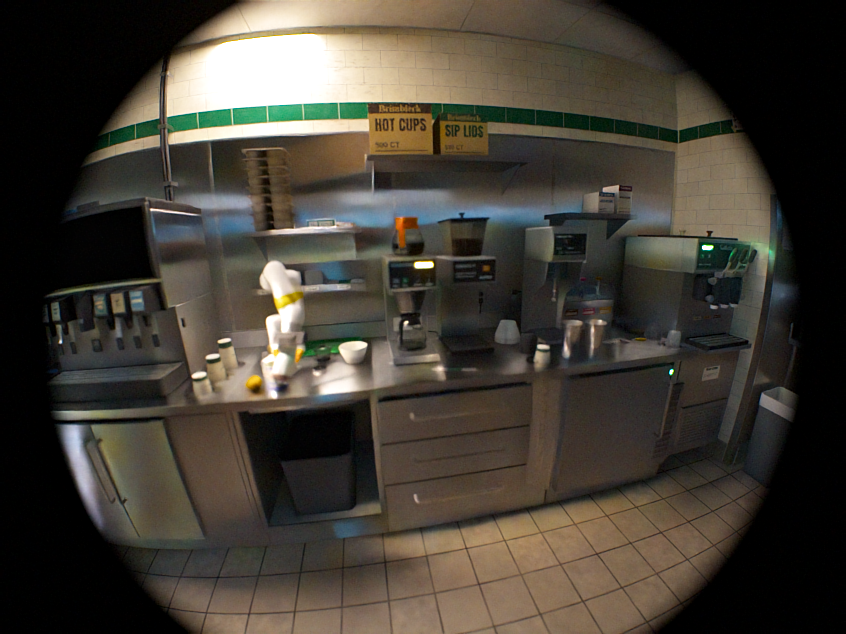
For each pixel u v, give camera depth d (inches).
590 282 91.10
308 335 80.14
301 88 66.78
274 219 65.29
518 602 51.21
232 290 75.73
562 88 75.71
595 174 83.01
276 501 67.28
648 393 64.76
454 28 67.15
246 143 67.86
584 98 77.20
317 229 65.46
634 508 68.88
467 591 53.94
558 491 67.53
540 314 79.16
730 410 77.12
